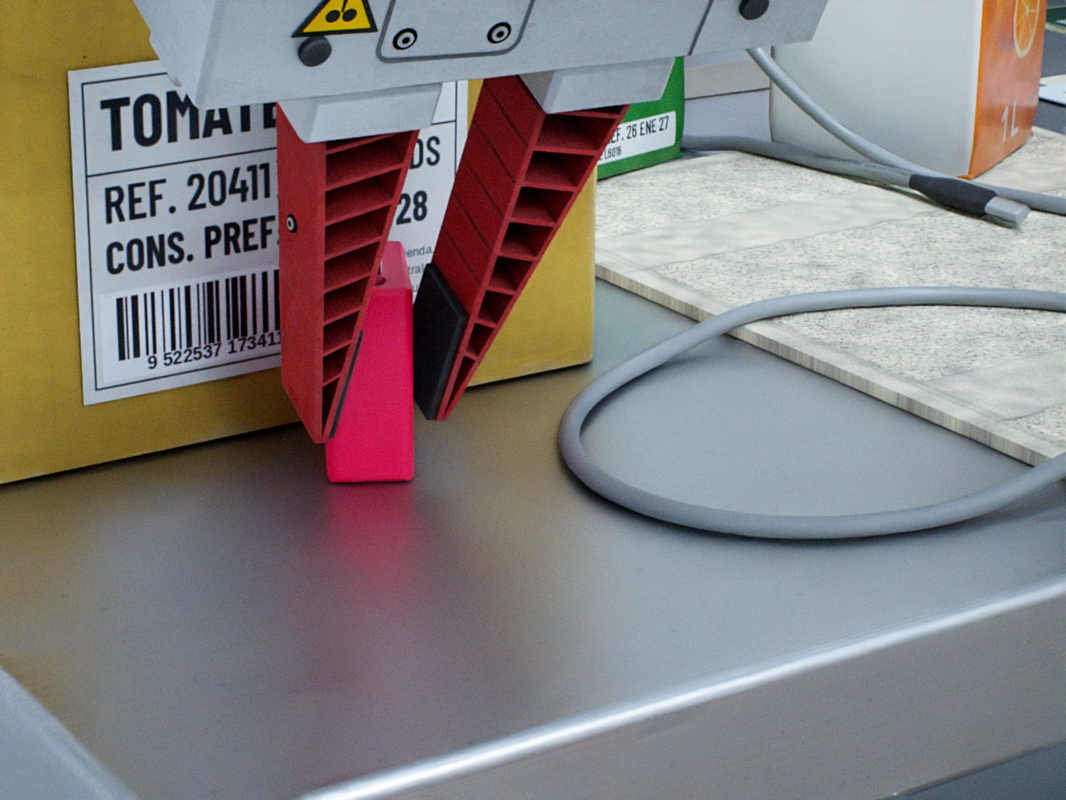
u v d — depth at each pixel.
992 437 0.596
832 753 0.504
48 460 0.571
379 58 0.469
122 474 0.576
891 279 0.706
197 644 0.494
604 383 0.623
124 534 0.544
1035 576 0.529
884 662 0.504
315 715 0.467
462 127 0.607
